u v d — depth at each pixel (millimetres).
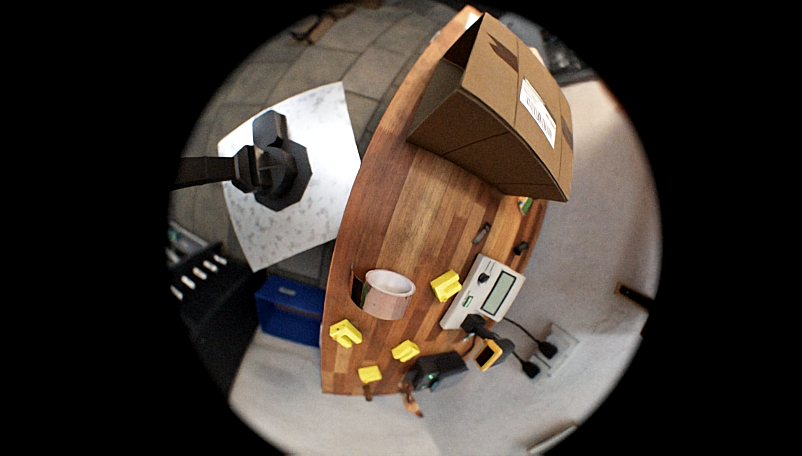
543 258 475
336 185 385
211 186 508
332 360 336
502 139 148
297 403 433
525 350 407
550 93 128
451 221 332
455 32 174
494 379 449
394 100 222
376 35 565
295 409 387
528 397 285
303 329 978
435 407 624
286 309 999
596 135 246
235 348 375
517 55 90
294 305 786
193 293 217
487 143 172
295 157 313
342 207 408
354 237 275
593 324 225
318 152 340
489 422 330
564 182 184
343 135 349
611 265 221
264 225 333
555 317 360
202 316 201
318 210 386
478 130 151
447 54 189
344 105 318
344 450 269
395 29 568
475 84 95
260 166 204
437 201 309
